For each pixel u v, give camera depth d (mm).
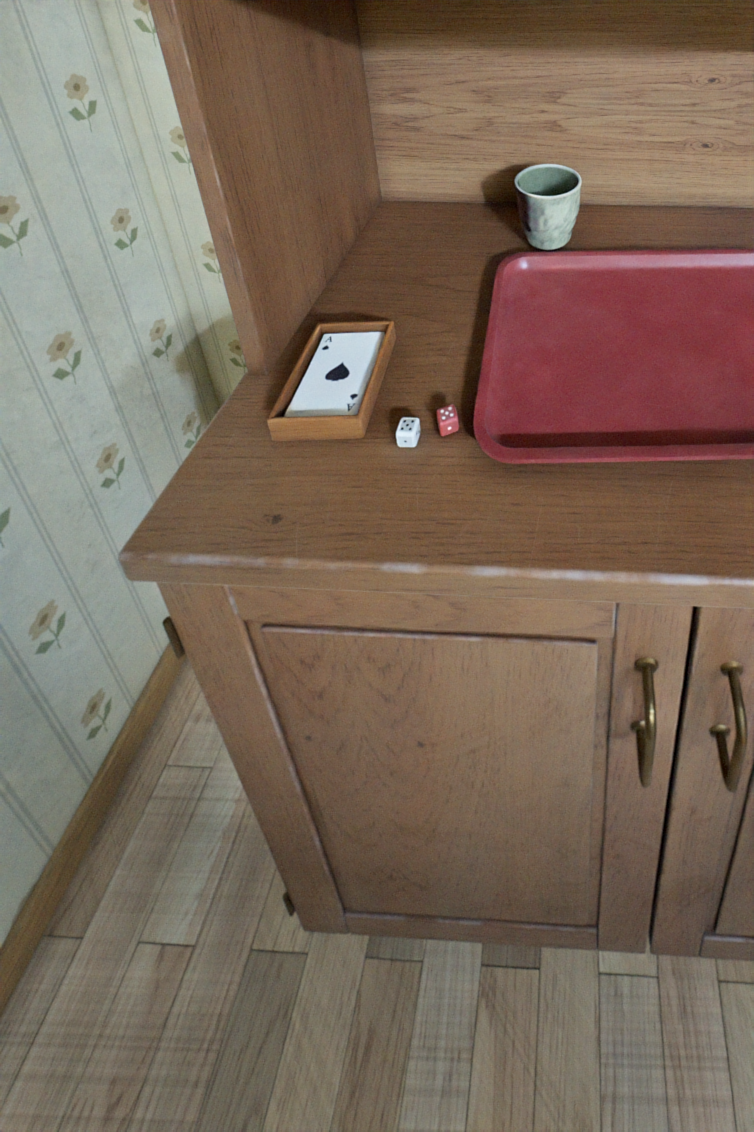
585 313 582
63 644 699
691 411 472
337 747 471
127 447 795
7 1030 610
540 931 594
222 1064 592
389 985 635
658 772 464
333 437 450
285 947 658
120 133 777
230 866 712
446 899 576
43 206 666
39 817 670
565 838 516
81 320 719
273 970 644
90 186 730
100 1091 579
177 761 799
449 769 477
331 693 441
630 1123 564
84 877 705
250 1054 597
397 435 439
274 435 446
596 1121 565
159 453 856
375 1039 605
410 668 424
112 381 768
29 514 654
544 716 441
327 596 393
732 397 485
